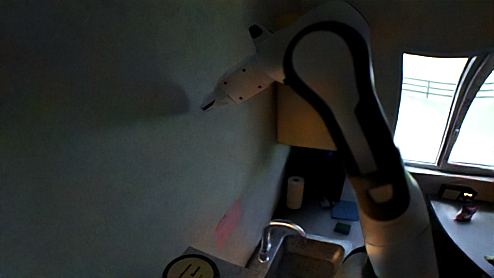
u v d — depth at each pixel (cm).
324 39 18.1
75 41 21.2
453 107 118.1
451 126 123.0
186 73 43.9
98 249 27.7
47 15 17.2
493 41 95.9
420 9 102.9
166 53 37.7
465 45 100.1
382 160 18.0
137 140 34.9
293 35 28.8
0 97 15.2
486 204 123.7
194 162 51.0
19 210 17.1
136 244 35.8
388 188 18.3
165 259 43.9
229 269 43.8
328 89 19.3
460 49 101.6
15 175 16.7
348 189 151.7
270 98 97.7
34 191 18.6
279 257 113.0
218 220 66.2
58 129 21.7
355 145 19.4
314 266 107.5
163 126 40.2
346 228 110.8
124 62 29.8
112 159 30.6
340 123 19.9
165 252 43.8
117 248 31.5
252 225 99.2
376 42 129.9
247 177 84.1
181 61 41.8
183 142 46.4
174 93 41.6
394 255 20.2
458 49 102.0
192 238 53.6
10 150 16.2
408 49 120.7
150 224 39.3
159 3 32.8
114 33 26.7
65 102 22.1
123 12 26.8
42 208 19.4
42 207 19.5
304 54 19.5
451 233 103.2
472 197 121.0
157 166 40.0
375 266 23.3
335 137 20.6
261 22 77.1
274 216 132.7
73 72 22.3
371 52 135.2
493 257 86.5
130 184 34.3
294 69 21.0
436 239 124.6
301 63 20.0
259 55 32.4
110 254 29.9
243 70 36.3
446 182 136.9
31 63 16.8
